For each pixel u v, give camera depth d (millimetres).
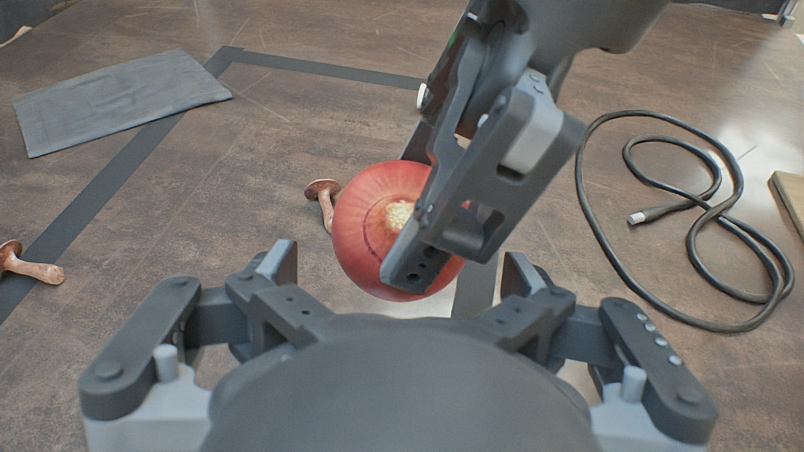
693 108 689
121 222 475
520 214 156
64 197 494
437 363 70
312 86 669
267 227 481
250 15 818
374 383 65
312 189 489
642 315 145
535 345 138
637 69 762
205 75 666
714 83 746
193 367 144
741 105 704
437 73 225
